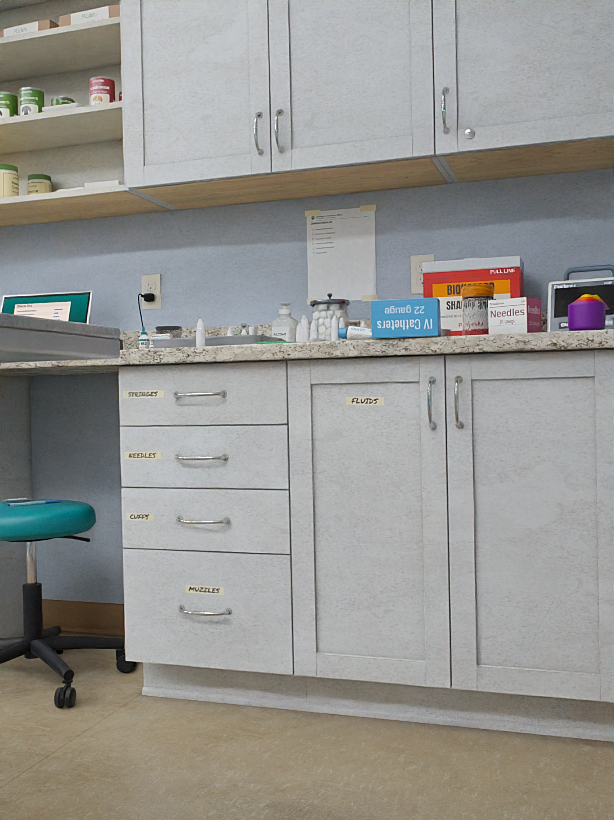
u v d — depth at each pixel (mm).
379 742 1986
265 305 2763
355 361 2051
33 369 2405
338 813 1654
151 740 2026
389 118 2302
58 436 3012
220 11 2449
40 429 3035
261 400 2127
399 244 2623
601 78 2134
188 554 2197
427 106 2262
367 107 2321
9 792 1772
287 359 2103
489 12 2216
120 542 2943
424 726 2075
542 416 1927
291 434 2104
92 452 2971
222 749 1965
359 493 2062
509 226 2521
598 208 2443
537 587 1937
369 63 2317
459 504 1980
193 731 2075
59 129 2780
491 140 2213
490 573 1969
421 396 2003
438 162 2331
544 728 2013
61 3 2966
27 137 2857
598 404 1882
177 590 2208
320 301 2509
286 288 2740
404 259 2619
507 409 1950
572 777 1785
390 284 2634
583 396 1899
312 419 2095
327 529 2088
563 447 1914
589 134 2138
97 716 2187
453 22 2237
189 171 2479
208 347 2132
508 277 2346
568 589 1916
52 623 3029
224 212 2801
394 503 2035
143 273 2897
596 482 1893
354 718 2136
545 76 2176
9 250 3062
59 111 2647
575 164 2380
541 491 1930
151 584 2231
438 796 1714
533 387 1932
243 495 2147
